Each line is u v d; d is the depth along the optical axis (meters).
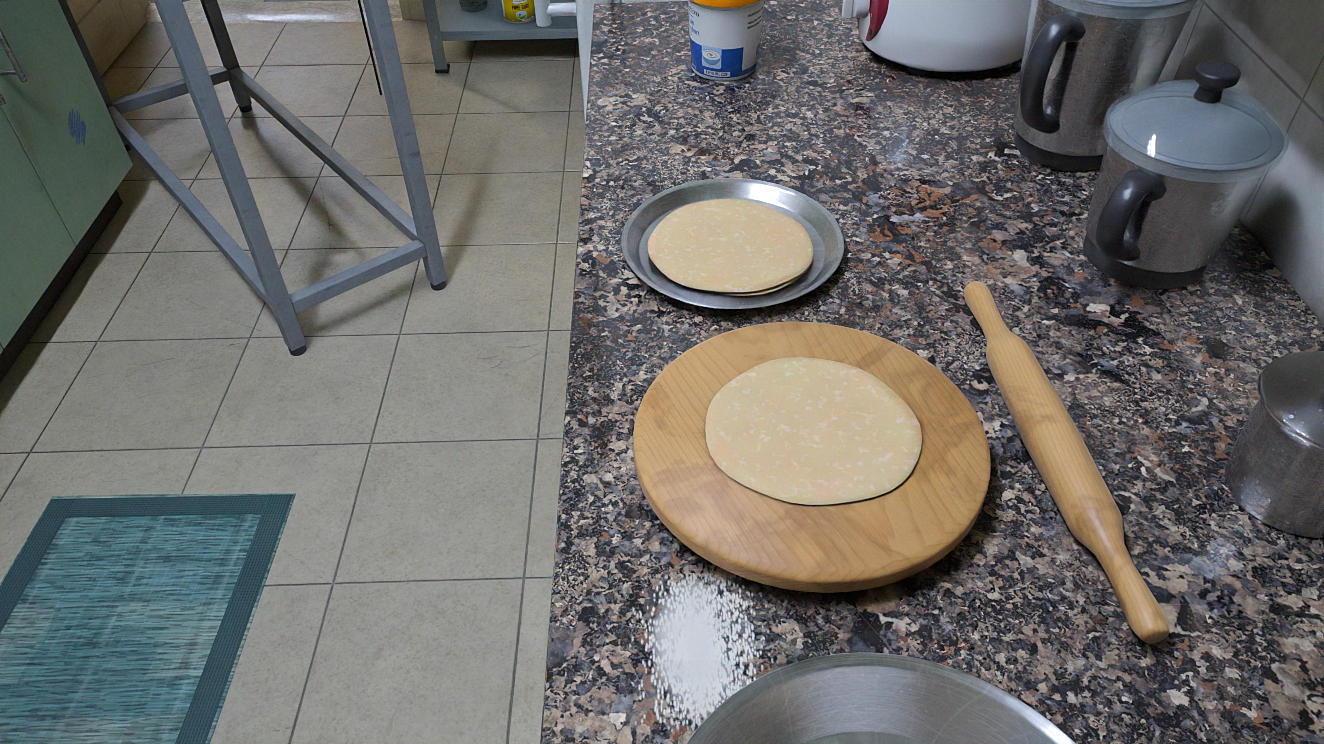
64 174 2.235
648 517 0.693
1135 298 0.854
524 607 1.674
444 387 2.070
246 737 1.521
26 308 2.090
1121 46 0.891
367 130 2.855
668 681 0.601
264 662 1.612
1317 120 0.832
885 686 0.565
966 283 0.875
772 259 0.887
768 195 0.970
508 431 1.974
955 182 0.992
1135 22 0.874
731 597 0.643
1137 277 0.858
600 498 0.706
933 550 0.627
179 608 1.688
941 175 1.002
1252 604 0.633
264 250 1.963
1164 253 0.830
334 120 2.900
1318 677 0.597
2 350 2.012
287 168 2.713
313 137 2.561
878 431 0.693
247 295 2.310
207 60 3.193
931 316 0.844
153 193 2.633
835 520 0.642
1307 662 0.604
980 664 0.606
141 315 2.265
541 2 1.402
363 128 2.863
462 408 2.024
